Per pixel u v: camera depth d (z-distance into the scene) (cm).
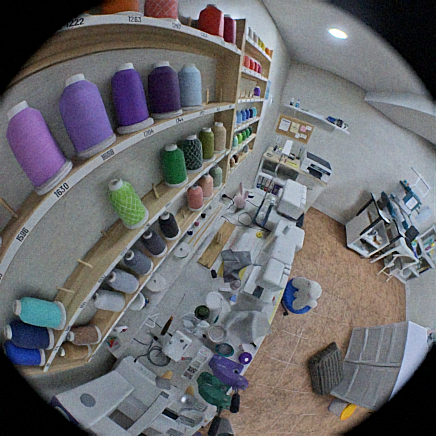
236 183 116.2
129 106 13.2
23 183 7.1
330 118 108.2
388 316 91.2
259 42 24.5
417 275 84.1
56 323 10.9
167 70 13.5
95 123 10.2
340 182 162.7
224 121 41.1
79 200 17.7
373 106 63.2
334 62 42.7
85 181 17.4
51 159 7.7
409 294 91.6
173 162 28.6
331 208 201.9
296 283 90.2
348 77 54.9
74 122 8.2
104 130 11.9
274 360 92.8
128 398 21.7
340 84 72.6
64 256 17.2
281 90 107.5
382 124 68.8
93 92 7.8
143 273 36.4
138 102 13.6
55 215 13.9
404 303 91.8
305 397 55.6
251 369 88.3
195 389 38.3
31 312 6.7
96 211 22.0
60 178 9.4
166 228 39.7
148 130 17.3
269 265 54.2
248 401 63.6
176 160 28.6
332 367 65.1
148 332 55.5
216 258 83.3
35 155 5.6
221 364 44.2
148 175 31.3
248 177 154.7
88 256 21.9
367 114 75.8
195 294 71.0
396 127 55.4
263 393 68.8
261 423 40.5
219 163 56.5
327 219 208.0
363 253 153.1
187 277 76.4
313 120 128.0
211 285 74.6
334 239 183.6
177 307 65.0
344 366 67.6
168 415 18.4
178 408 29.0
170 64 16.9
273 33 29.8
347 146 122.3
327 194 190.4
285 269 53.1
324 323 111.6
